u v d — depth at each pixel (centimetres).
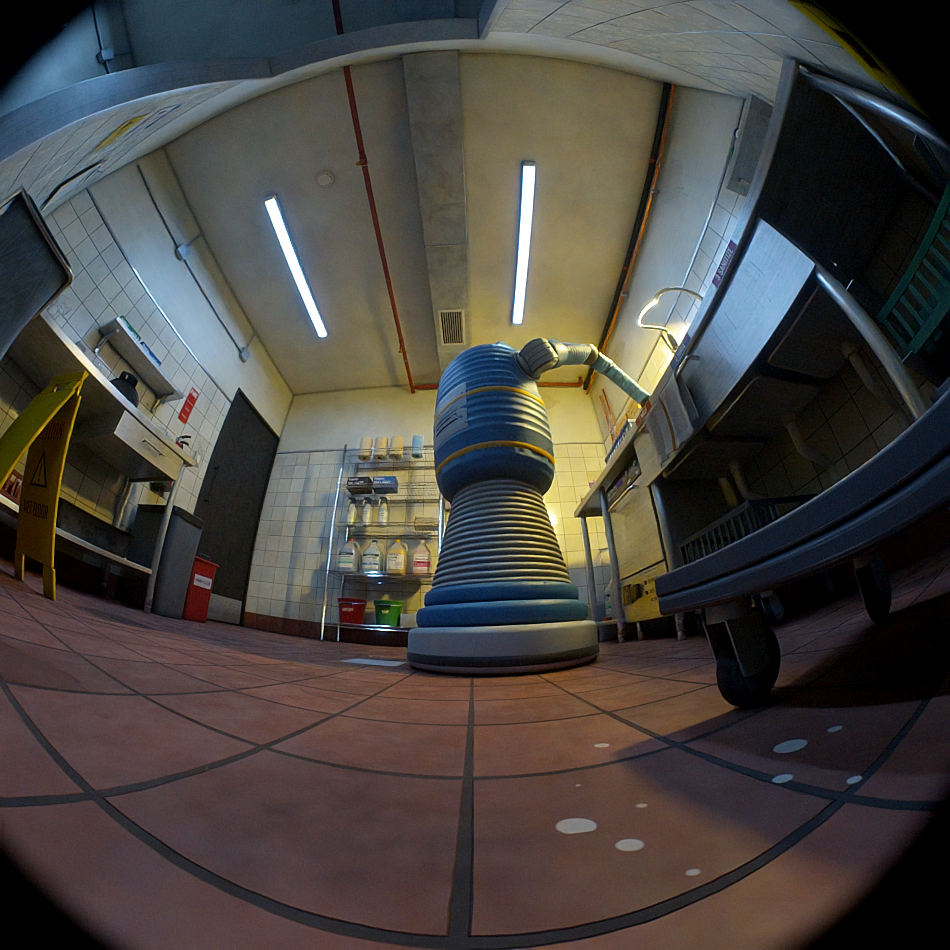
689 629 140.4
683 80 61.5
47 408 40.5
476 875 6.2
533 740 23.2
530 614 77.6
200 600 165.6
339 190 175.3
